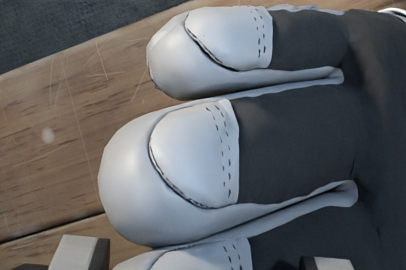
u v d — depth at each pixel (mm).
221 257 159
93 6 1477
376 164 204
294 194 183
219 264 157
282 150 177
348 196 206
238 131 167
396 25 228
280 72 195
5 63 1546
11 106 457
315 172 187
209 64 176
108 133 434
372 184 203
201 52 176
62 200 444
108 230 434
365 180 204
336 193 206
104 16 1469
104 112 435
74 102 442
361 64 213
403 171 208
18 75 455
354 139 202
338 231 191
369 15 223
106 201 156
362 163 205
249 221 180
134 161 155
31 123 452
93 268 155
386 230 201
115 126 433
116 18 1460
